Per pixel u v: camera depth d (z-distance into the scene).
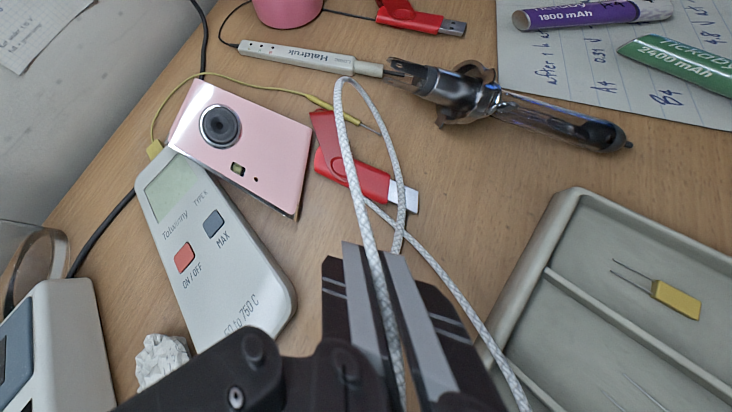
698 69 0.108
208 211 0.158
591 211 0.104
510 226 0.113
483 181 0.125
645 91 0.118
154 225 0.168
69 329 0.142
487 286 0.106
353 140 0.163
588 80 0.129
